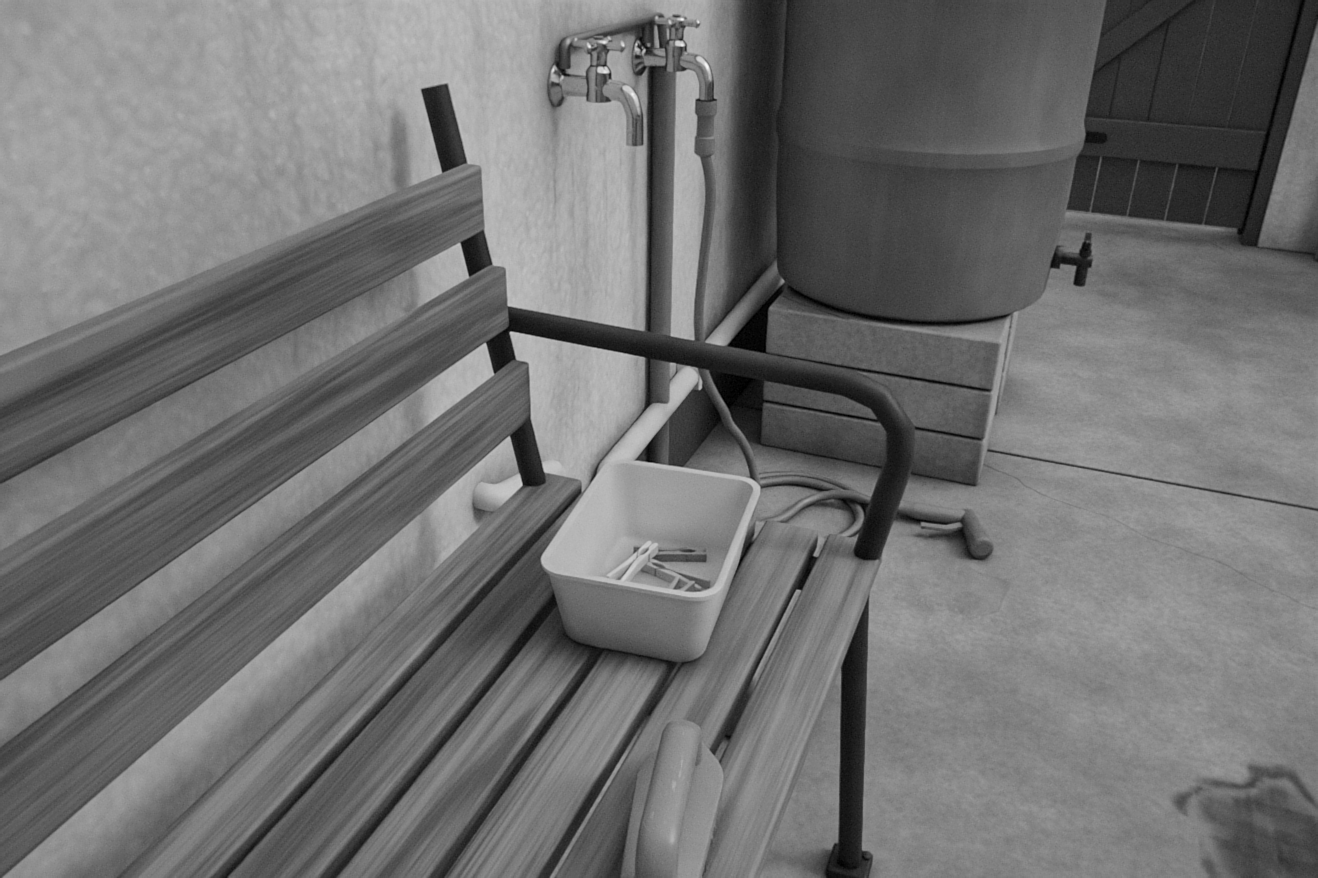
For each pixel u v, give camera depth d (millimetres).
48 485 776
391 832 773
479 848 762
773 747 854
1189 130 3479
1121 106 3544
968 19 1782
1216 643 1691
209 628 751
